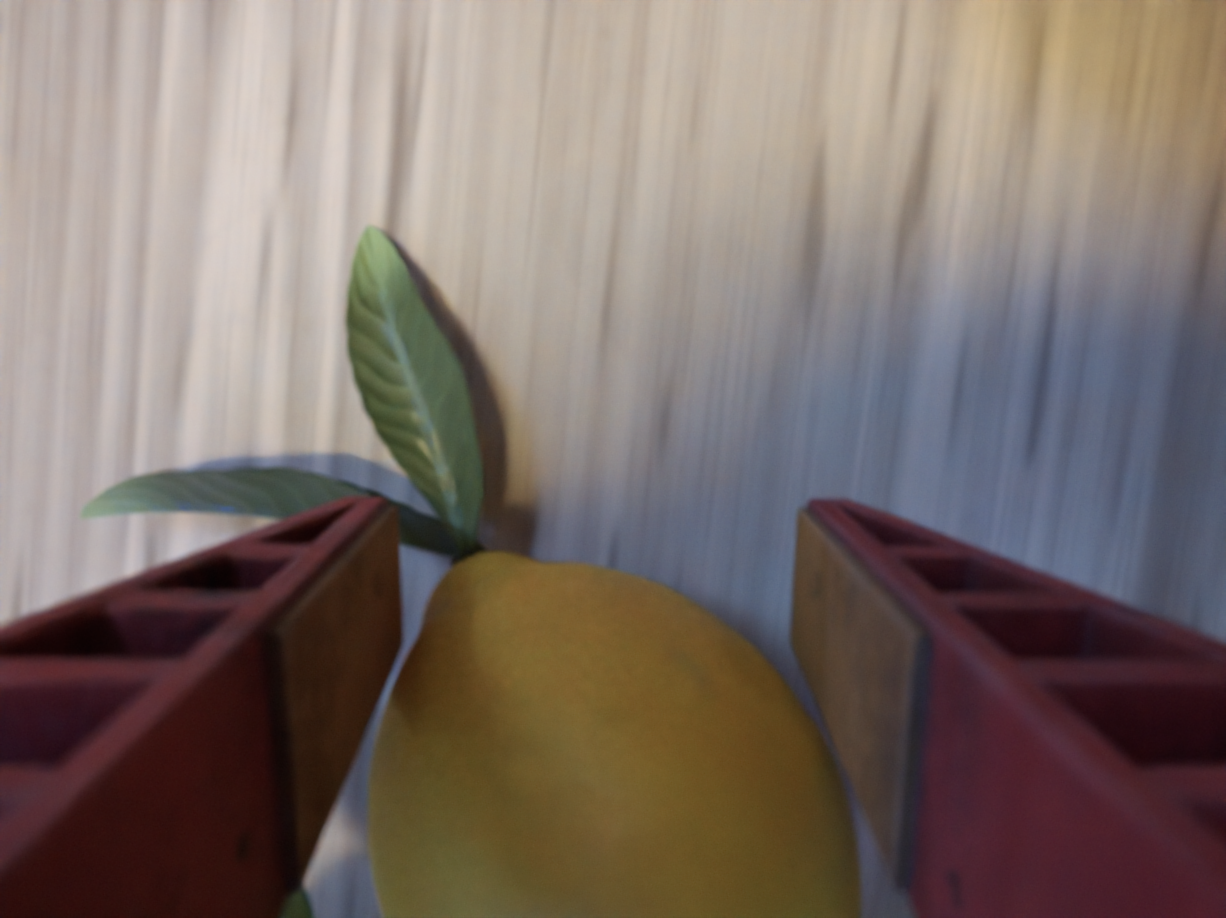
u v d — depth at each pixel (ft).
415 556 0.377
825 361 0.366
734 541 0.373
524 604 0.289
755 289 0.365
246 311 0.370
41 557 0.381
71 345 0.374
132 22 0.362
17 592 0.383
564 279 0.366
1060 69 0.354
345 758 0.254
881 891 0.384
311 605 0.224
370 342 0.350
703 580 0.375
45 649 0.198
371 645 0.284
